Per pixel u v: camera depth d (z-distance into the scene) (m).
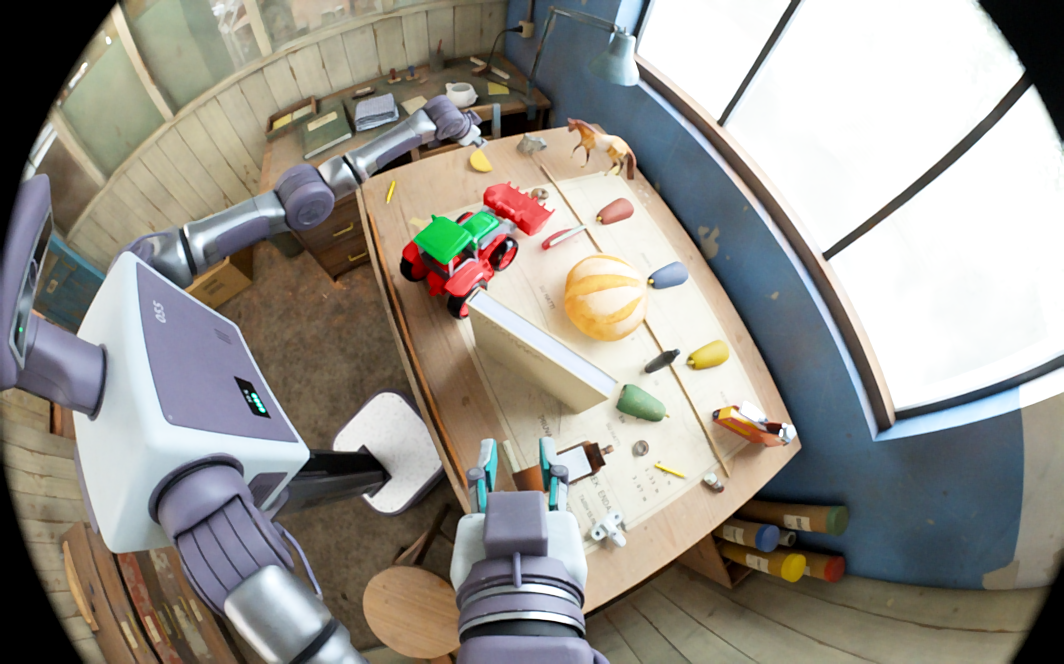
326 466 0.747
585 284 0.640
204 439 0.179
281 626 0.145
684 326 0.742
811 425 0.720
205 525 0.151
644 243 0.798
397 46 1.027
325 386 1.423
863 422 0.551
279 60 0.737
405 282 0.677
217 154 0.903
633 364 0.695
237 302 1.452
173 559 0.754
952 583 0.234
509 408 0.632
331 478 0.721
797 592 0.724
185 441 0.154
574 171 0.844
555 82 1.111
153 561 0.600
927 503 0.369
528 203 0.726
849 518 0.624
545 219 0.707
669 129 0.772
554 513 0.179
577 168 0.849
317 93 1.024
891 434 0.486
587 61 0.884
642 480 0.625
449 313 0.618
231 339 0.342
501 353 0.590
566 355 0.466
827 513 0.632
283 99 0.931
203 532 0.145
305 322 1.495
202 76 0.535
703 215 0.828
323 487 0.666
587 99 1.007
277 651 0.129
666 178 0.888
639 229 0.810
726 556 0.962
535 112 1.177
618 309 0.626
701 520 0.614
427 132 0.502
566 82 1.052
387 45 0.995
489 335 0.537
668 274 0.740
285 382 1.389
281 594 0.163
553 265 0.738
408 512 1.323
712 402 0.696
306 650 0.152
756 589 0.879
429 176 0.774
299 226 0.441
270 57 0.686
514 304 0.696
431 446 1.187
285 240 1.427
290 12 1.359
